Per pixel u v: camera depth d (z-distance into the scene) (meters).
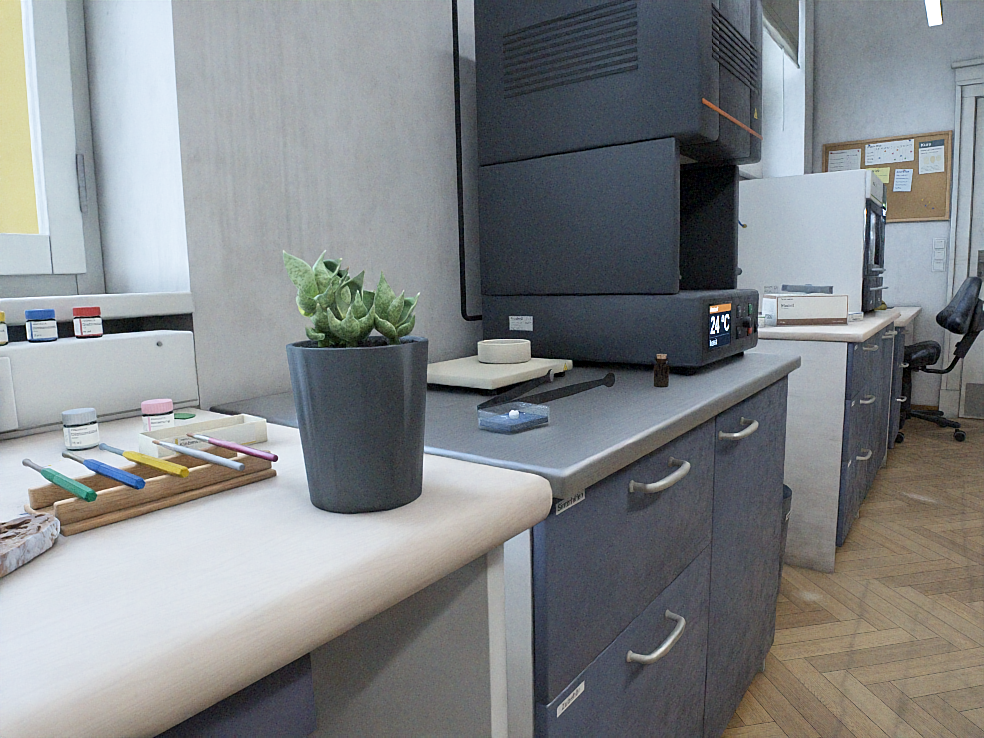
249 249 1.064
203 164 0.989
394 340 0.463
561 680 0.686
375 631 0.648
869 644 1.659
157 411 0.693
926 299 4.243
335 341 0.484
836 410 2.008
